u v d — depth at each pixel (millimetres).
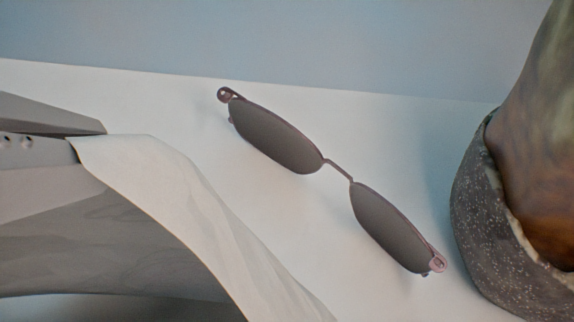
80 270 474
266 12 658
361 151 627
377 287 594
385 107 640
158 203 290
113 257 460
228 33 649
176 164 305
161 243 443
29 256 446
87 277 485
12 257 444
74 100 618
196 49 642
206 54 642
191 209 302
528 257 536
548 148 486
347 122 633
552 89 476
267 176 613
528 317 584
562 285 540
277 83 639
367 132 632
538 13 681
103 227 422
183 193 302
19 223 405
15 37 631
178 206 296
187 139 617
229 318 577
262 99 633
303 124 629
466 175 569
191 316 575
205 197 313
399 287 595
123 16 646
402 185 621
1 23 634
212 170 611
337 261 597
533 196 514
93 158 281
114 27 642
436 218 615
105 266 472
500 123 539
